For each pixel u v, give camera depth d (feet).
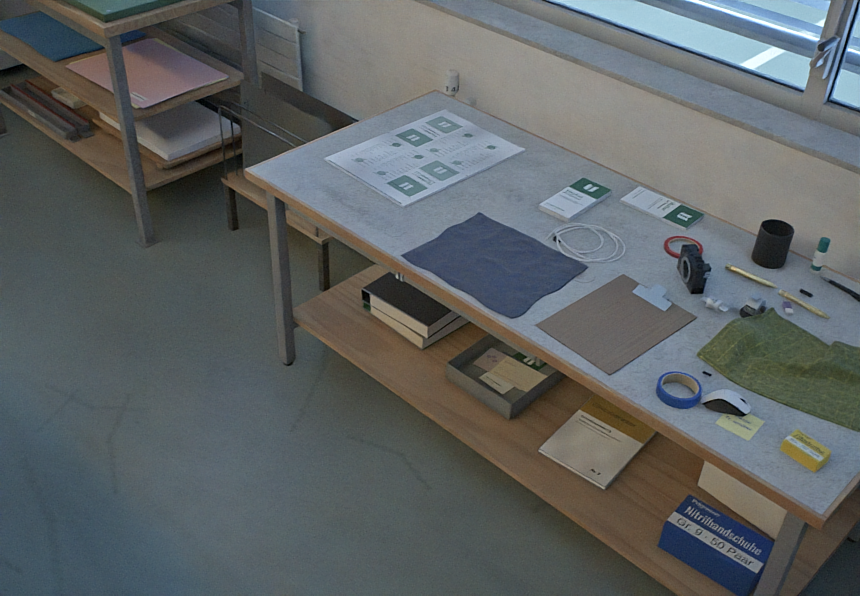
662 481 8.627
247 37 12.144
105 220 12.909
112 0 10.979
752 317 7.495
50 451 9.600
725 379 7.028
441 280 7.897
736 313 7.652
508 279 7.909
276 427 9.945
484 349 9.948
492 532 8.947
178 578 8.457
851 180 8.252
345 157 9.416
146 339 10.994
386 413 10.149
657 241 8.435
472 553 8.752
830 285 7.984
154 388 10.358
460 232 8.441
